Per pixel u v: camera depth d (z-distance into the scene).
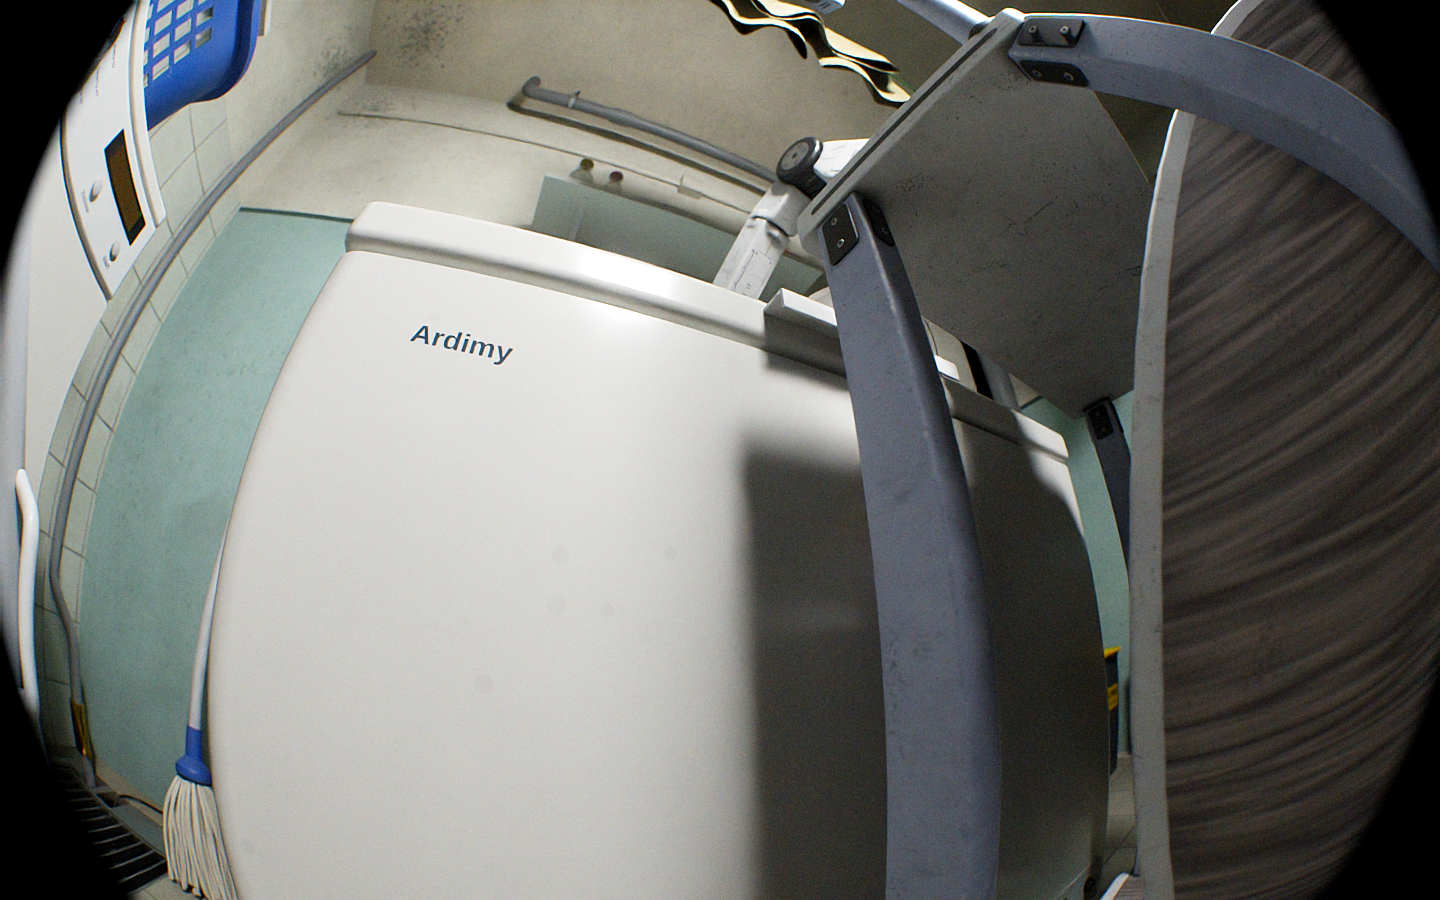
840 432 0.423
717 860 0.226
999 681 0.398
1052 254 0.318
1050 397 0.518
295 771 0.140
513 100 1.370
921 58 1.240
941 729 0.156
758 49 1.272
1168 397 0.135
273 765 0.133
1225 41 0.052
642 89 1.408
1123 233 0.280
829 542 0.367
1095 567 1.425
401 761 0.177
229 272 0.686
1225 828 0.058
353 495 0.221
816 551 0.358
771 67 1.339
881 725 0.319
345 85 0.977
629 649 0.266
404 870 0.145
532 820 0.196
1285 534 0.081
